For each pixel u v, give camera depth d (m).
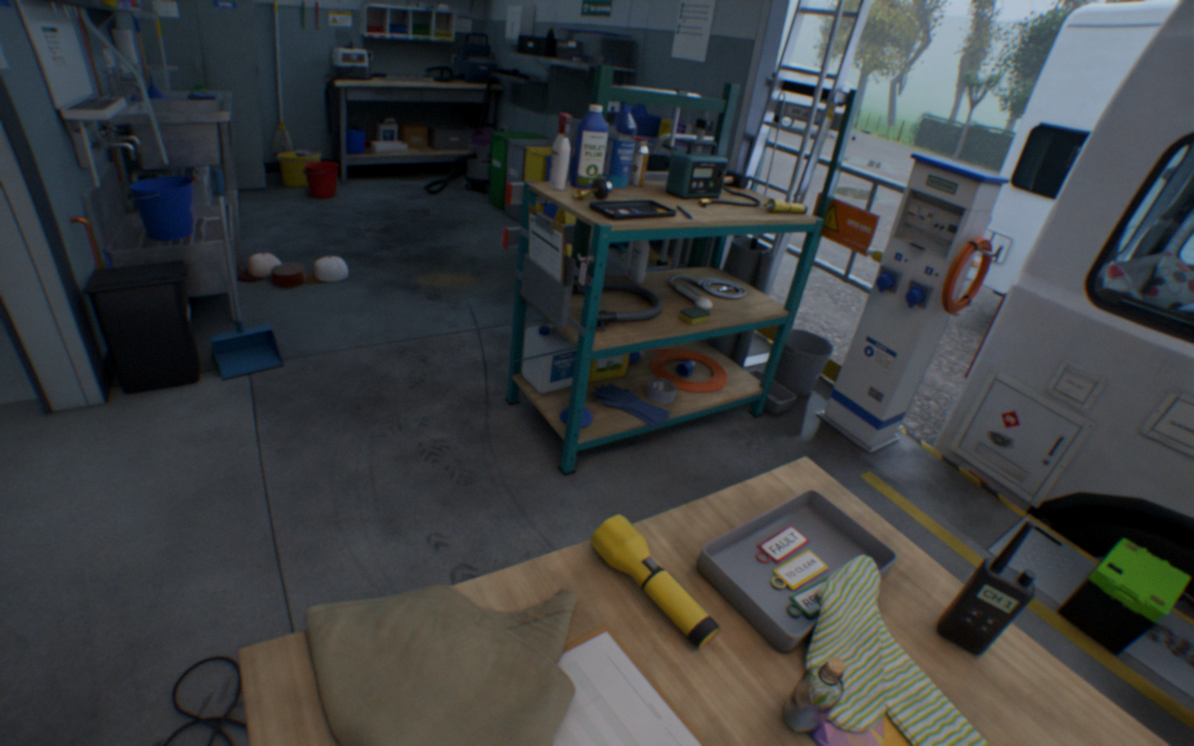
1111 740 0.501
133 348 1.903
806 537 0.718
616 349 1.790
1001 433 2.166
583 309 1.676
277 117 4.793
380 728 0.423
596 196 1.775
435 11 4.838
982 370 2.214
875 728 0.492
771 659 0.558
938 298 1.950
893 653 0.562
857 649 0.552
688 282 2.301
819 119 2.441
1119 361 1.770
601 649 0.548
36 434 1.716
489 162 4.846
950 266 1.881
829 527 0.738
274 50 4.496
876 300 2.158
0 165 1.445
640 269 2.183
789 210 1.977
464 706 0.460
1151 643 1.532
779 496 0.789
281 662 0.485
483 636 0.536
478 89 5.050
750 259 2.404
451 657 0.501
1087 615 1.524
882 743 0.479
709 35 2.905
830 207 2.573
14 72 1.535
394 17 4.851
